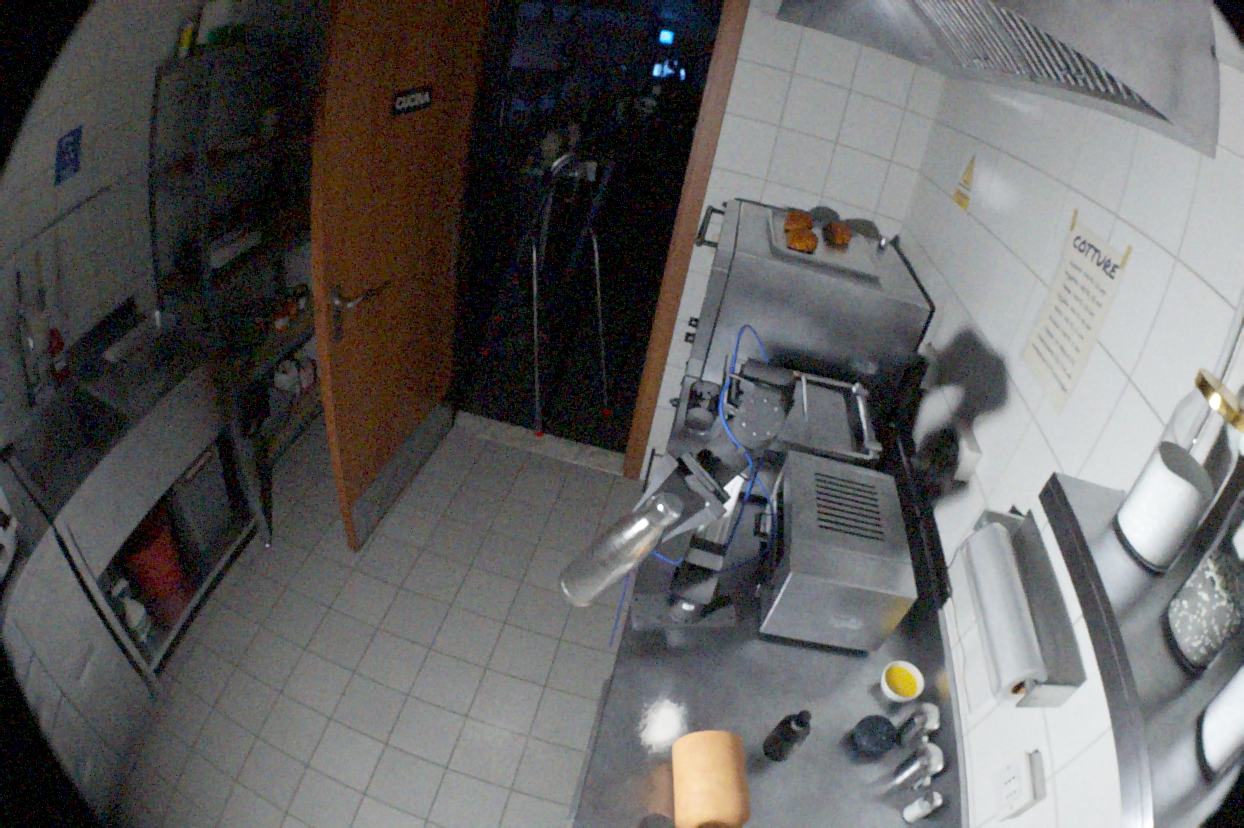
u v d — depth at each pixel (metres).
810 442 1.362
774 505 1.328
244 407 2.417
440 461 2.656
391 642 1.861
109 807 0.719
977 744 0.803
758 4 1.712
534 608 2.130
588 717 1.807
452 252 2.313
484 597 2.120
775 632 1.110
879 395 1.704
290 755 1.386
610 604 2.217
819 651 1.113
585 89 13.647
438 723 1.661
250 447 2.178
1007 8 0.454
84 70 0.768
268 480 2.294
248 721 1.418
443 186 2.057
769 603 1.105
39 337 1.032
